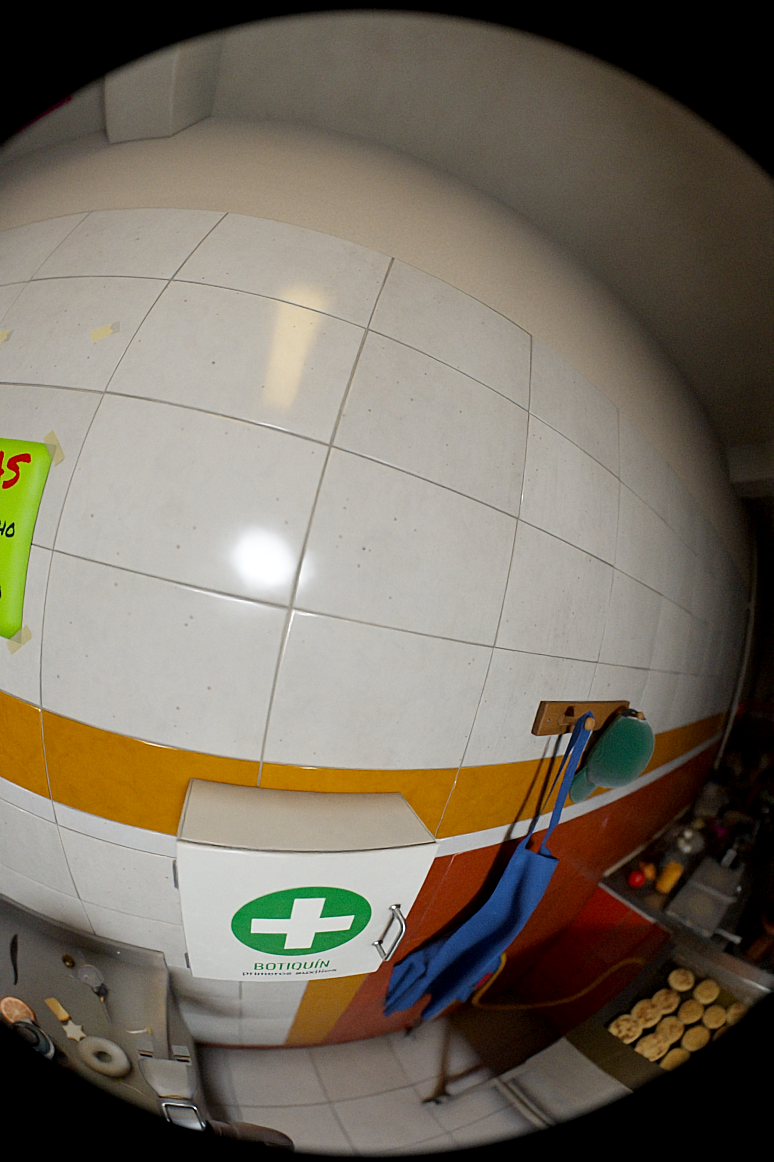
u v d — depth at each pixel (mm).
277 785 381
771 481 831
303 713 391
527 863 461
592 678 579
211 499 347
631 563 617
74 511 290
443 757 462
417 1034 504
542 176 374
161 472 325
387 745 430
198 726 348
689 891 496
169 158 230
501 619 484
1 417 232
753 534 1302
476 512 462
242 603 363
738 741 1793
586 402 558
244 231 321
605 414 584
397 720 433
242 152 285
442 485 443
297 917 267
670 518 703
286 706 384
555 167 324
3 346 209
